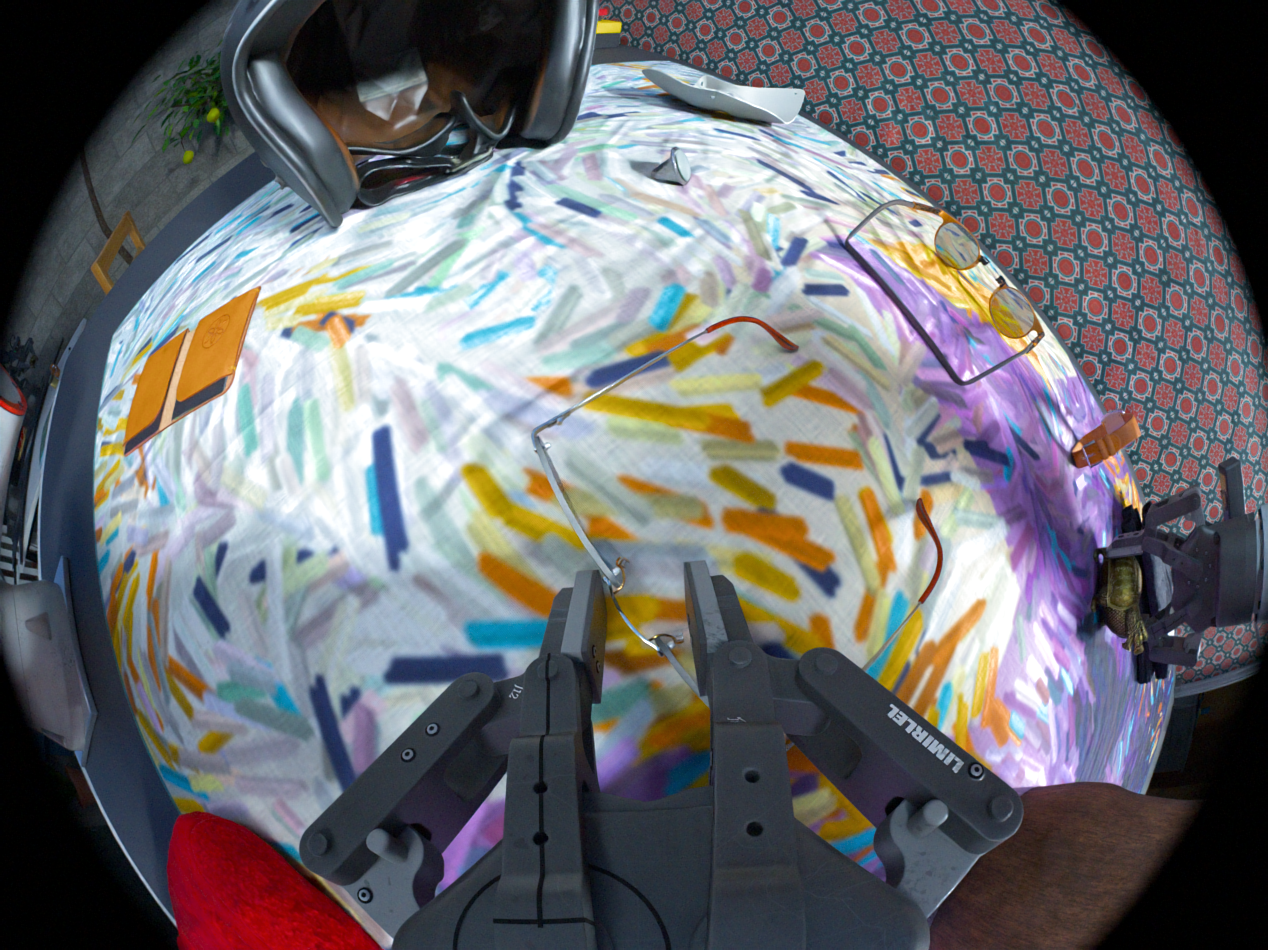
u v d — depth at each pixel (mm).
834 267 213
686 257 195
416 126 213
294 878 67
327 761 101
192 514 118
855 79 262
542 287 177
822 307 197
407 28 132
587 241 191
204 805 72
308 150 105
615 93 288
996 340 227
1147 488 225
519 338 165
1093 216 147
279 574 120
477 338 163
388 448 143
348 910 75
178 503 118
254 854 61
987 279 264
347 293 166
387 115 192
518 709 76
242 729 95
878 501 161
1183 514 79
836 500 158
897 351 196
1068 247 204
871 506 160
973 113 188
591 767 75
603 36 363
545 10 118
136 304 151
